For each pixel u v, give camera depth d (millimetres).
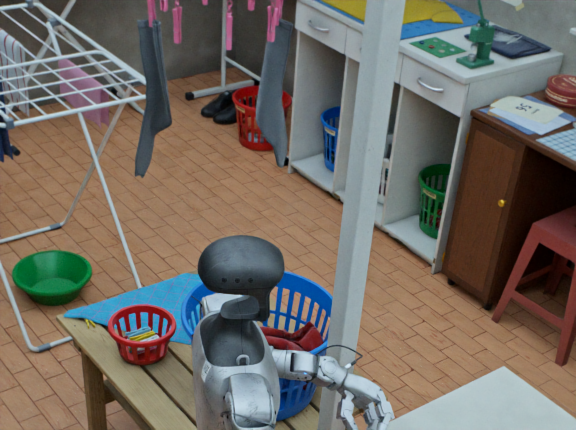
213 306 1686
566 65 3652
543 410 2094
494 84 3473
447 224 3776
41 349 3290
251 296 1586
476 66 3427
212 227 4063
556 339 3619
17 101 3342
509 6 3771
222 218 4129
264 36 5177
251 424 1498
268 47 2145
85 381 2787
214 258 1466
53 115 2728
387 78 1694
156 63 2095
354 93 4008
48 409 3076
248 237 1497
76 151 4512
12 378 3181
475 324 3654
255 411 1494
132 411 2796
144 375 2540
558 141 3229
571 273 3719
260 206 4240
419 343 3526
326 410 2208
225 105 4976
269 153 4666
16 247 3814
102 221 4027
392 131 4290
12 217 3992
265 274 1473
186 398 2480
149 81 2118
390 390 3296
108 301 2784
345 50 3845
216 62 5411
